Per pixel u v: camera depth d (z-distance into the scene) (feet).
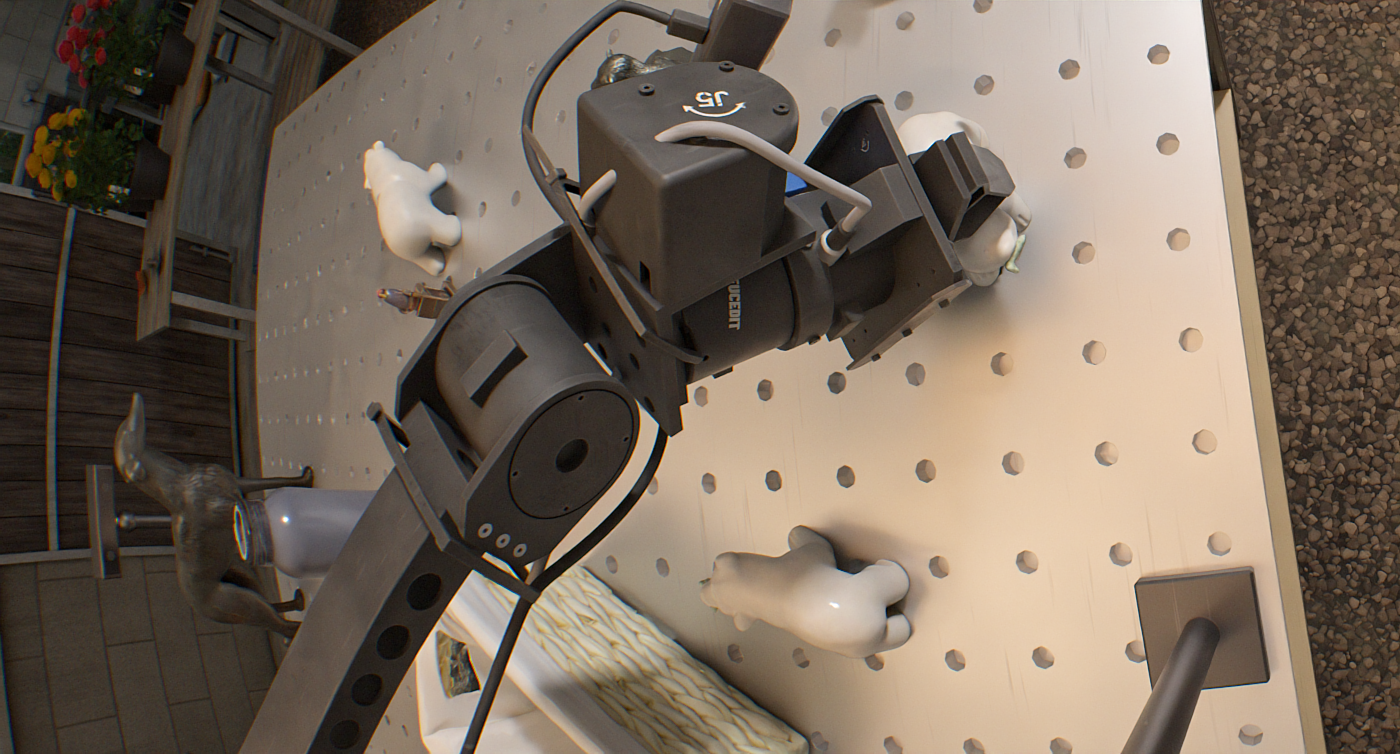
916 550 1.262
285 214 1.395
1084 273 1.354
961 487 1.284
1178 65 1.423
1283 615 1.247
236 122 4.353
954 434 1.302
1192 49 1.429
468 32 1.484
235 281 3.771
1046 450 1.298
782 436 1.297
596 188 0.635
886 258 1.023
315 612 0.319
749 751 1.033
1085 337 1.333
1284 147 4.046
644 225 0.643
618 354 0.753
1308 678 2.871
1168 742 0.751
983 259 1.164
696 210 0.667
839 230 0.885
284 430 1.237
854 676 1.215
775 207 0.801
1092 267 1.356
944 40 1.438
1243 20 4.179
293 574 0.635
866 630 1.089
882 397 1.313
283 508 0.655
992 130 1.403
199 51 1.780
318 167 1.425
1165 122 1.403
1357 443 3.774
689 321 0.768
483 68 1.459
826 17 1.453
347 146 1.434
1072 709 1.212
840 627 1.060
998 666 1.225
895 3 1.455
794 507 1.273
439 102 1.446
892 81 1.424
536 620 0.935
